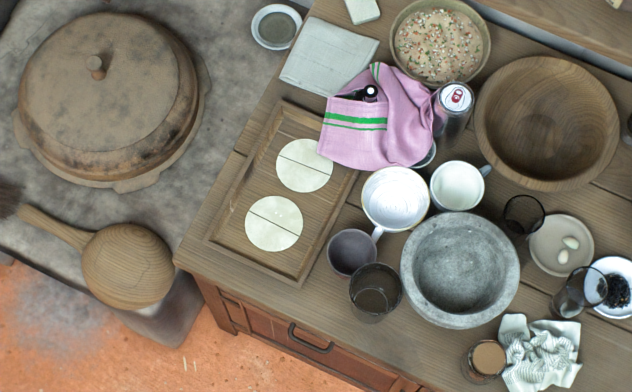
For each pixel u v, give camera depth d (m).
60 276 1.743
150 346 2.046
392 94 1.462
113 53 1.734
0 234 1.749
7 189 1.776
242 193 1.490
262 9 1.870
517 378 1.398
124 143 1.702
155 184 1.779
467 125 1.537
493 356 1.338
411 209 1.486
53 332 2.054
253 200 1.487
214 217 1.466
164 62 1.744
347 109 1.472
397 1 1.606
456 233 1.403
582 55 1.628
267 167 1.504
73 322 2.061
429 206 1.495
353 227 1.484
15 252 1.753
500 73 1.483
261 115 1.541
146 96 1.717
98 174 1.737
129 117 1.705
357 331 1.434
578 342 1.425
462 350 1.425
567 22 1.214
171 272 1.707
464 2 1.620
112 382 2.022
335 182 1.497
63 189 1.776
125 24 1.767
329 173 1.500
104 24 1.765
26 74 1.765
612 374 1.415
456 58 1.518
